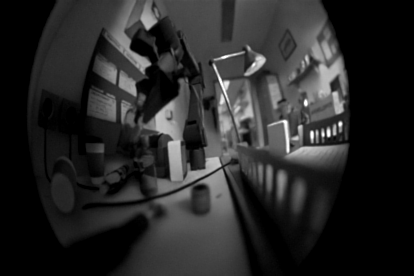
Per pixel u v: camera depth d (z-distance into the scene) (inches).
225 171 10.98
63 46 4.02
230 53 99.54
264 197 3.04
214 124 97.76
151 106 7.09
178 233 3.17
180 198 6.34
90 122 8.98
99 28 10.76
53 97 3.40
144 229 2.65
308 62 22.31
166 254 2.08
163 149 11.22
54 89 3.88
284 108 53.74
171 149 9.92
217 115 100.97
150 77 7.71
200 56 103.71
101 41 11.86
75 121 7.08
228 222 3.33
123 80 18.57
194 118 14.17
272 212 2.15
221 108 296.26
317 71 18.12
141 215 3.02
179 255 2.07
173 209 5.04
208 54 101.38
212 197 5.88
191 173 12.14
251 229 2.46
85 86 9.02
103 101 12.24
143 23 17.99
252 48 88.50
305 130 6.07
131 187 7.96
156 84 6.80
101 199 4.57
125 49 19.14
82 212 2.29
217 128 99.35
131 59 21.55
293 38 33.47
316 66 18.33
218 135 98.22
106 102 12.87
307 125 5.70
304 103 29.95
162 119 37.45
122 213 3.97
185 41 10.98
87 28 7.95
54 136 3.96
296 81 40.15
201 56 103.80
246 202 4.34
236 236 2.42
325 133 2.63
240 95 178.04
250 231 2.40
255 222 2.70
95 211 3.08
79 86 8.61
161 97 7.73
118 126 14.21
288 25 33.20
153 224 3.66
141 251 1.99
